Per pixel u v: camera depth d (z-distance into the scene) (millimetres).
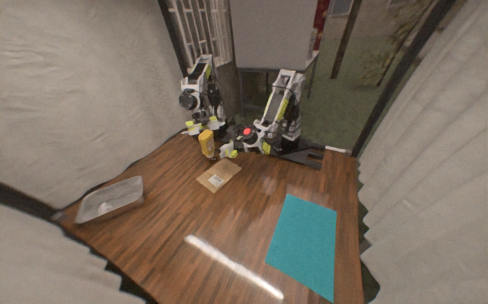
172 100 1112
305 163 867
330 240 584
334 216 650
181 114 1203
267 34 1935
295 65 1995
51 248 449
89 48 710
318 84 3909
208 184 810
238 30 2055
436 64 505
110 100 803
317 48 2809
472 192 281
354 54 5992
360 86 3603
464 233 297
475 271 270
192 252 583
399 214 452
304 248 569
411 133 471
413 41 572
